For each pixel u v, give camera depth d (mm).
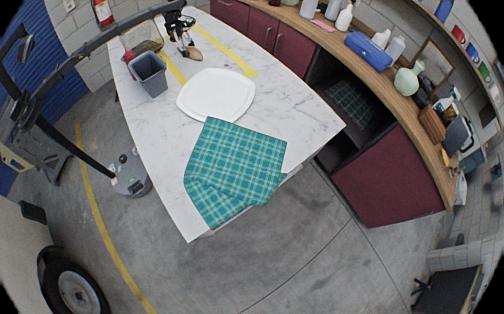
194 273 1074
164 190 585
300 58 909
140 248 1093
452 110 440
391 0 505
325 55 864
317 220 1274
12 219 300
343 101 1087
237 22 1105
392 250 1177
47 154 914
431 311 499
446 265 766
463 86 380
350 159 1053
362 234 1240
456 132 450
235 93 750
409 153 618
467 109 415
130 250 1074
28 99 264
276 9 808
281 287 1072
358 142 984
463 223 998
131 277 989
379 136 769
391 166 757
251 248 1175
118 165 1150
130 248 1080
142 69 708
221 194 594
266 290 1060
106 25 991
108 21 972
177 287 1016
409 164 640
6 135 342
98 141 1375
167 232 1165
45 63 791
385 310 921
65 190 1151
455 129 452
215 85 761
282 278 1100
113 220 1140
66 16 589
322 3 859
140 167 1162
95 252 1006
